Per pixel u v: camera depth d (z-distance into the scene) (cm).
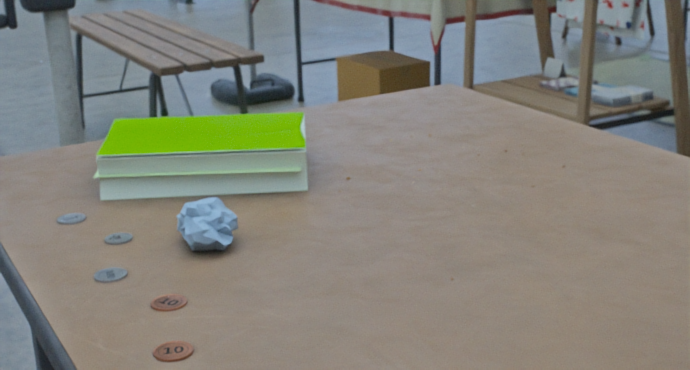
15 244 74.1
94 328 60.3
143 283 66.5
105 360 56.4
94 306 63.3
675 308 60.4
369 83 372.4
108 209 81.0
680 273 65.3
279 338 58.3
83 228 76.9
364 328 59.2
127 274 68.1
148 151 82.9
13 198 84.5
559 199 79.9
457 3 296.4
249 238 73.8
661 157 89.8
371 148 95.5
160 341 58.4
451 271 66.8
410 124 103.5
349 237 73.4
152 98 294.4
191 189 83.6
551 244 70.8
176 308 62.4
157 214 79.5
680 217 75.2
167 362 55.9
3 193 85.8
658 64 454.6
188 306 62.9
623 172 86.0
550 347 56.2
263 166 83.3
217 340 58.3
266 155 82.7
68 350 57.7
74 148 98.8
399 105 111.5
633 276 65.1
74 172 91.1
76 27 355.2
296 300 63.2
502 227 74.3
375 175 87.4
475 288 64.1
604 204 78.4
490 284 64.6
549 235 72.5
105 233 75.8
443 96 115.0
